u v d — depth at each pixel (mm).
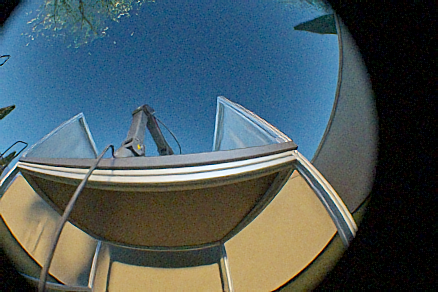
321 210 588
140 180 191
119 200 276
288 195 1044
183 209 302
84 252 639
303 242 438
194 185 197
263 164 192
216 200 285
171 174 205
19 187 1029
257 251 625
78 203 316
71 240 705
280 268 355
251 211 366
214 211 324
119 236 532
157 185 202
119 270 575
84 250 660
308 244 375
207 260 682
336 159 632
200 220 359
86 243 740
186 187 198
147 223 364
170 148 630
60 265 373
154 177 196
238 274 487
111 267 584
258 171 190
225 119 749
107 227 440
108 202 287
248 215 382
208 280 504
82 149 775
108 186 199
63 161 223
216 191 261
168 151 617
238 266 558
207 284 471
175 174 206
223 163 213
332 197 68
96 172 207
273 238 672
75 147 689
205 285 465
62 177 193
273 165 186
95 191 260
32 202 911
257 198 313
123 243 667
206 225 398
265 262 490
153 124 599
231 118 654
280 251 512
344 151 484
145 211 307
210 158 214
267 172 195
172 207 293
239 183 252
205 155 223
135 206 291
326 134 847
